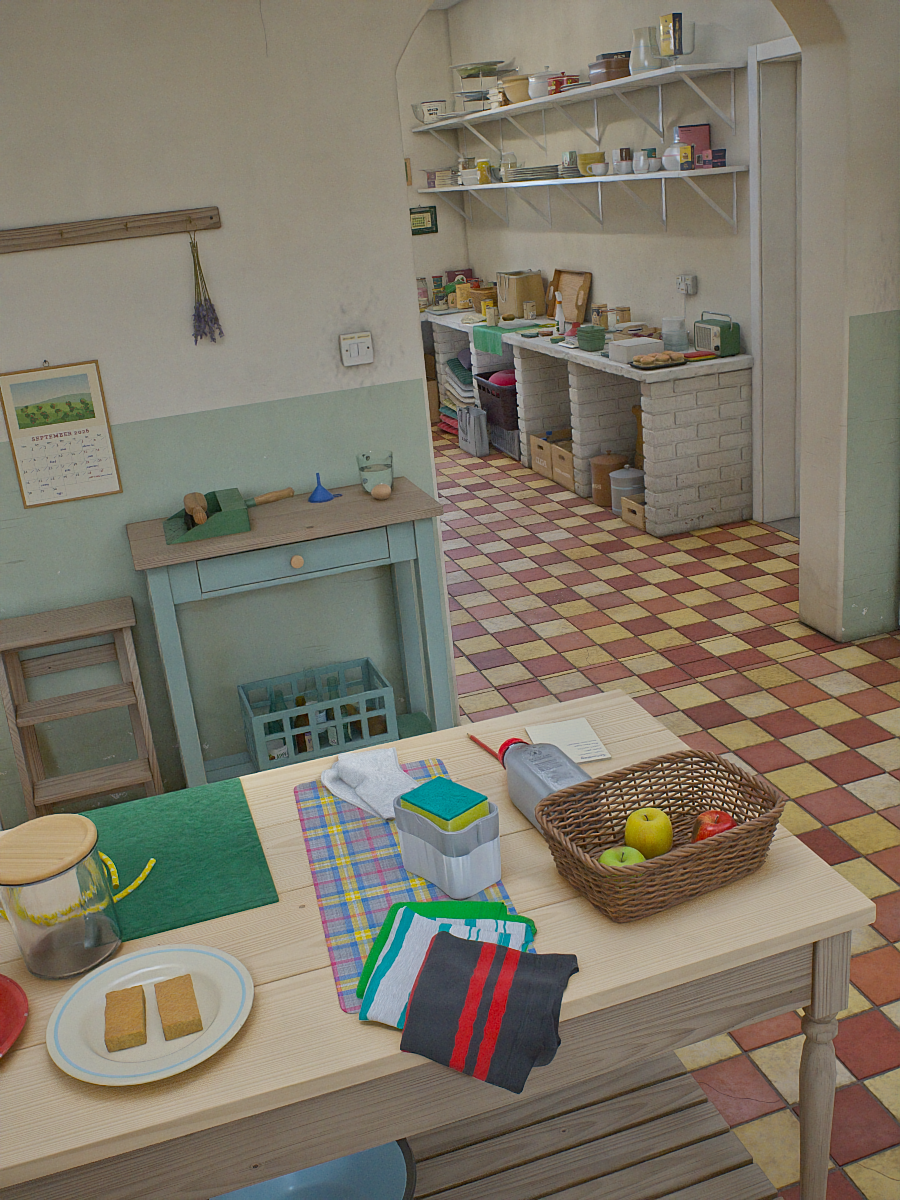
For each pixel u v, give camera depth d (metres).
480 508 6.074
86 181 2.849
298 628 3.385
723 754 3.371
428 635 3.136
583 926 1.423
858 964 2.452
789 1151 2.007
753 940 1.365
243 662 3.364
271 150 2.961
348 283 3.126
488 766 1.830
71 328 2.944
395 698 3.552
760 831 1.443
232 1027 1.275
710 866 1.430
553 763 1.645
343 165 3.028
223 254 3.004
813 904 1.417
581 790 1.559
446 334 7.982
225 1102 1.199
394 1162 1.761
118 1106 1.206
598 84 5.369
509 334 6.615
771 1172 1.969
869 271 3.612
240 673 3.371
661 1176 1.783
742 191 5.018
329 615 3.402
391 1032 1.276
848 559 3.925
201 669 3.331
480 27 7.514
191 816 1.761
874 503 3.888
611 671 3.990
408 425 3.300
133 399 3.045
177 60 2.829
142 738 3.251
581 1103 1.942
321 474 3.265
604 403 5.925
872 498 3.879
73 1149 1.157
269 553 2.936
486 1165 1.837
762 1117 2.091
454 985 1.297
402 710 3.572
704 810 1.615
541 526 5.670
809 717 3.533
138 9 2.767
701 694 3.756
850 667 3.837
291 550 2.952
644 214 5.905
